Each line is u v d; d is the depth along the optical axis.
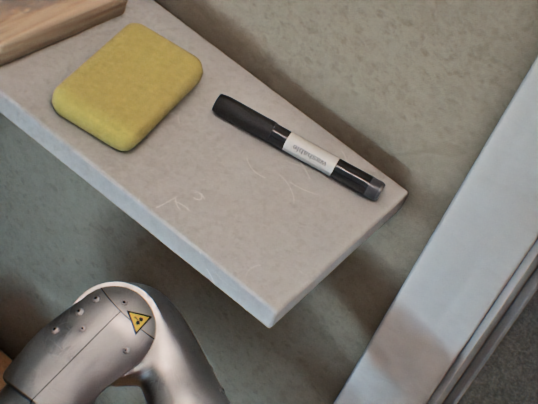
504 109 0.896
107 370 0.909
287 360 1.153
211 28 1.018
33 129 0.922
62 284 1.297
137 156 0.921
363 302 1.064
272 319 0.871
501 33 0.869
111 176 0.901
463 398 2.510
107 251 1.229
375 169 0.983
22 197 1.266
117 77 0.934
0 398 0.915
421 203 0.978
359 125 0.977
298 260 0.900
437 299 0.995
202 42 1.021
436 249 0.969
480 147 0.922
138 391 1.308
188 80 0.958
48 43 0.963
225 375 1.215
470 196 0.927
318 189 0.951
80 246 1.250
